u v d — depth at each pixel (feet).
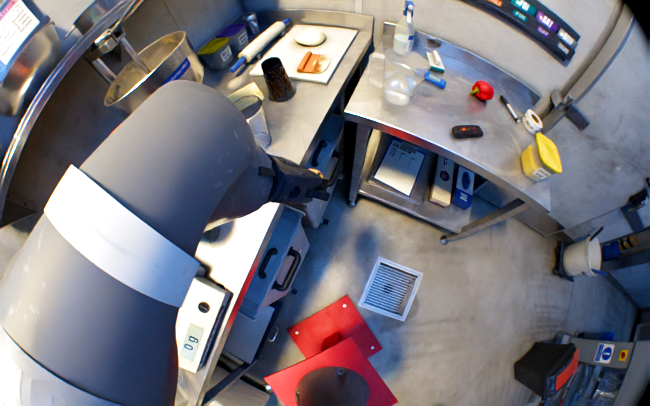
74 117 1.126
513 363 2.926
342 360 1.867
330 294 4.229
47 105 0.728
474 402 2.835
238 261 1.676
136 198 0.236
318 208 3.484
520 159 1.559
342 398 1.343
